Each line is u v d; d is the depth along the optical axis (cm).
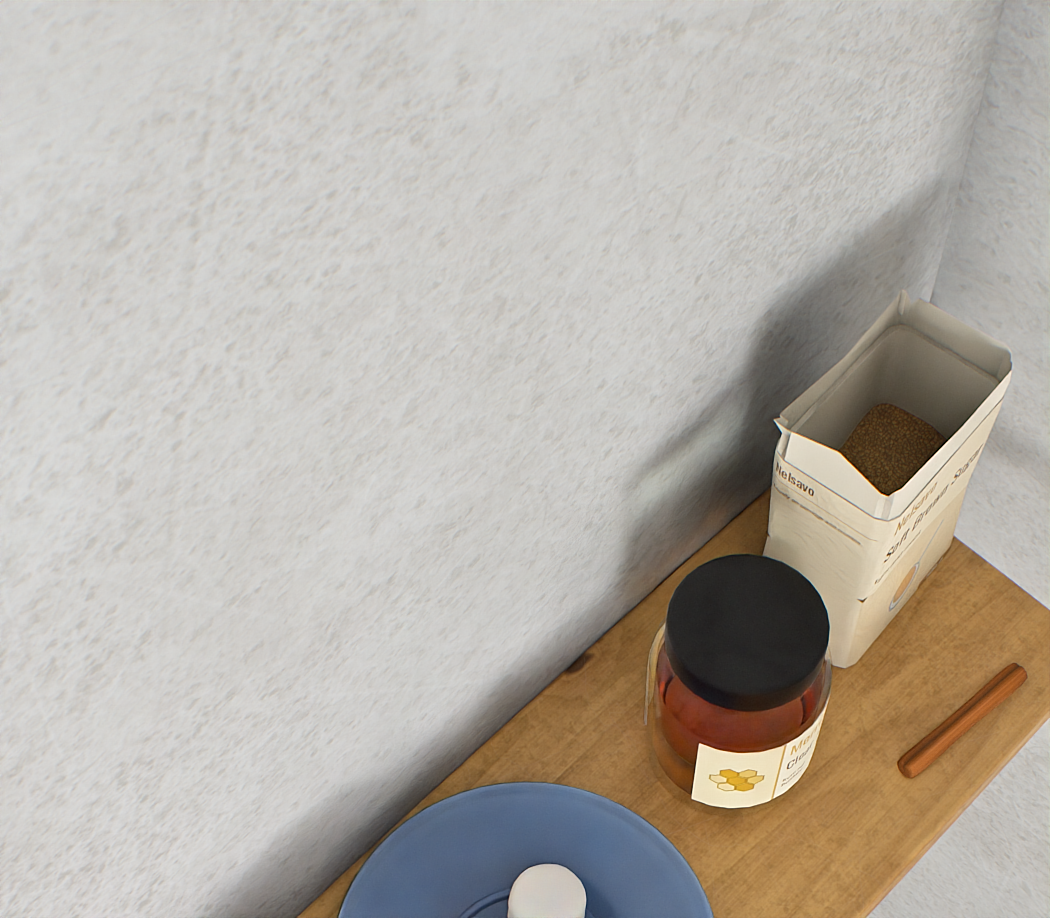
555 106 36.5
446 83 32.8
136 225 28.8
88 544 35.0
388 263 36.3
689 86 40.3
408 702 55.0
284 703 48.0
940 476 55.2
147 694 41.5
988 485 74.0
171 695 42.5
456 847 59.7
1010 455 71.1
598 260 43.7
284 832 54.3
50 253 27.5
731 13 38.9
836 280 57.7
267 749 49.1
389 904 58.7
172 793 46.2
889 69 48.1
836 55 44.8
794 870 61.1
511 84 34.5
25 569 33.7
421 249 36.9
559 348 45.7
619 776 62.5
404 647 51.8
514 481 49.6
